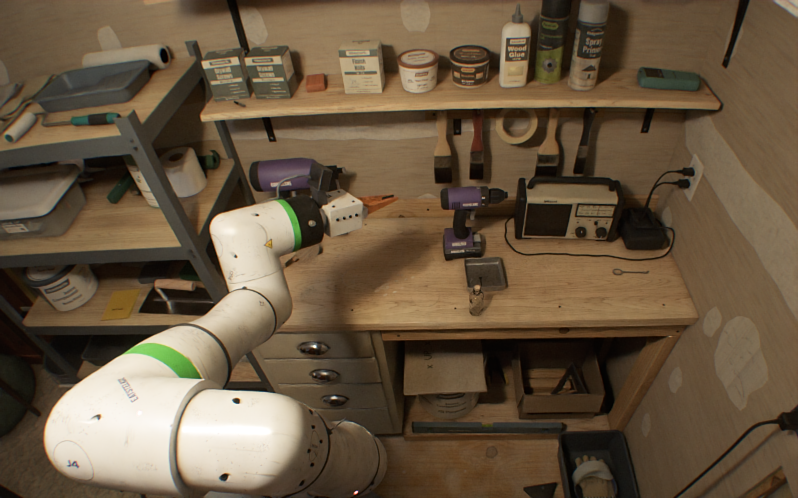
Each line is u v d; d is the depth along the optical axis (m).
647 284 1.359
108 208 1.297
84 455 0.432
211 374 0.601
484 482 1.884
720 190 1.150
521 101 1.103
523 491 1.856
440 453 1.968
